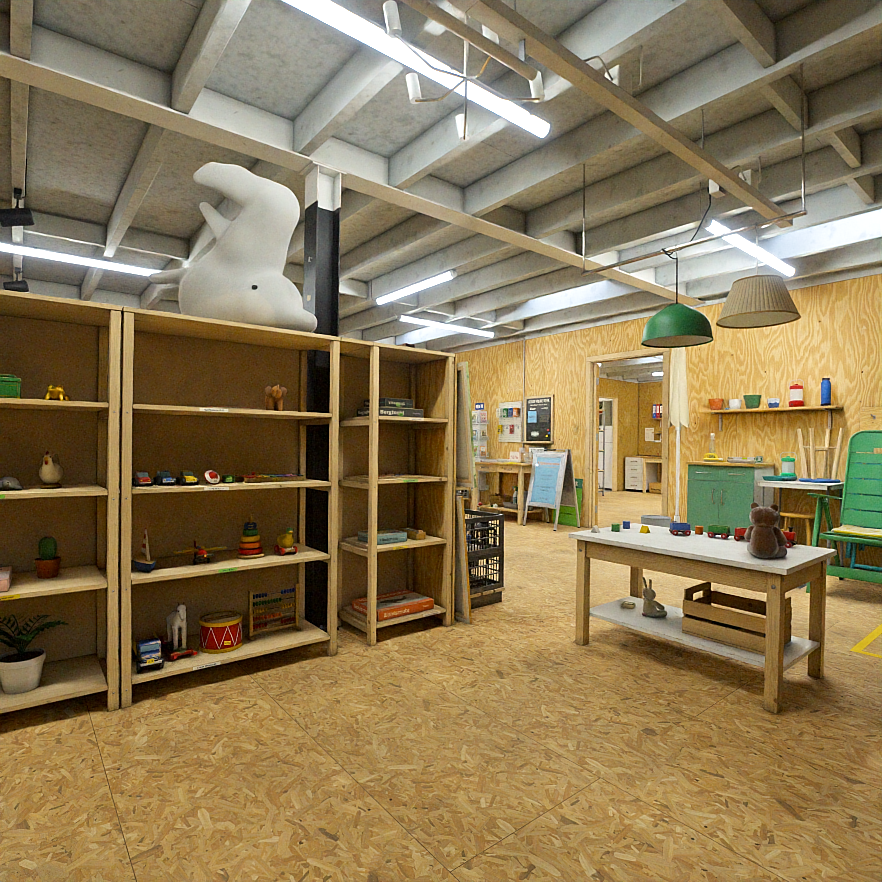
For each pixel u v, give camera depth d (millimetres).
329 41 2214
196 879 1202
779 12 2008
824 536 3617
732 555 2192
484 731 1873
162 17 2076
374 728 1884
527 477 7357
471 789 1551
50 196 3638
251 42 2218
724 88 2215
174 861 1253
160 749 1722
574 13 2049
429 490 3149
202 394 2517
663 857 1286
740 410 4990
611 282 5363
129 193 3281
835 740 1805
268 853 1288
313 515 2805
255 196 2411
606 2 1981
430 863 1267
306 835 1353
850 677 2309
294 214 2478
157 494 2400
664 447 5801
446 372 2972
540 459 6687
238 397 2622
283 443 2766
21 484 2091
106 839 1316
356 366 3029
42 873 1199
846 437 4514
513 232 3712
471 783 1579
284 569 2774
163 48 2247
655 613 2637
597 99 1842
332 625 2524
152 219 4038
